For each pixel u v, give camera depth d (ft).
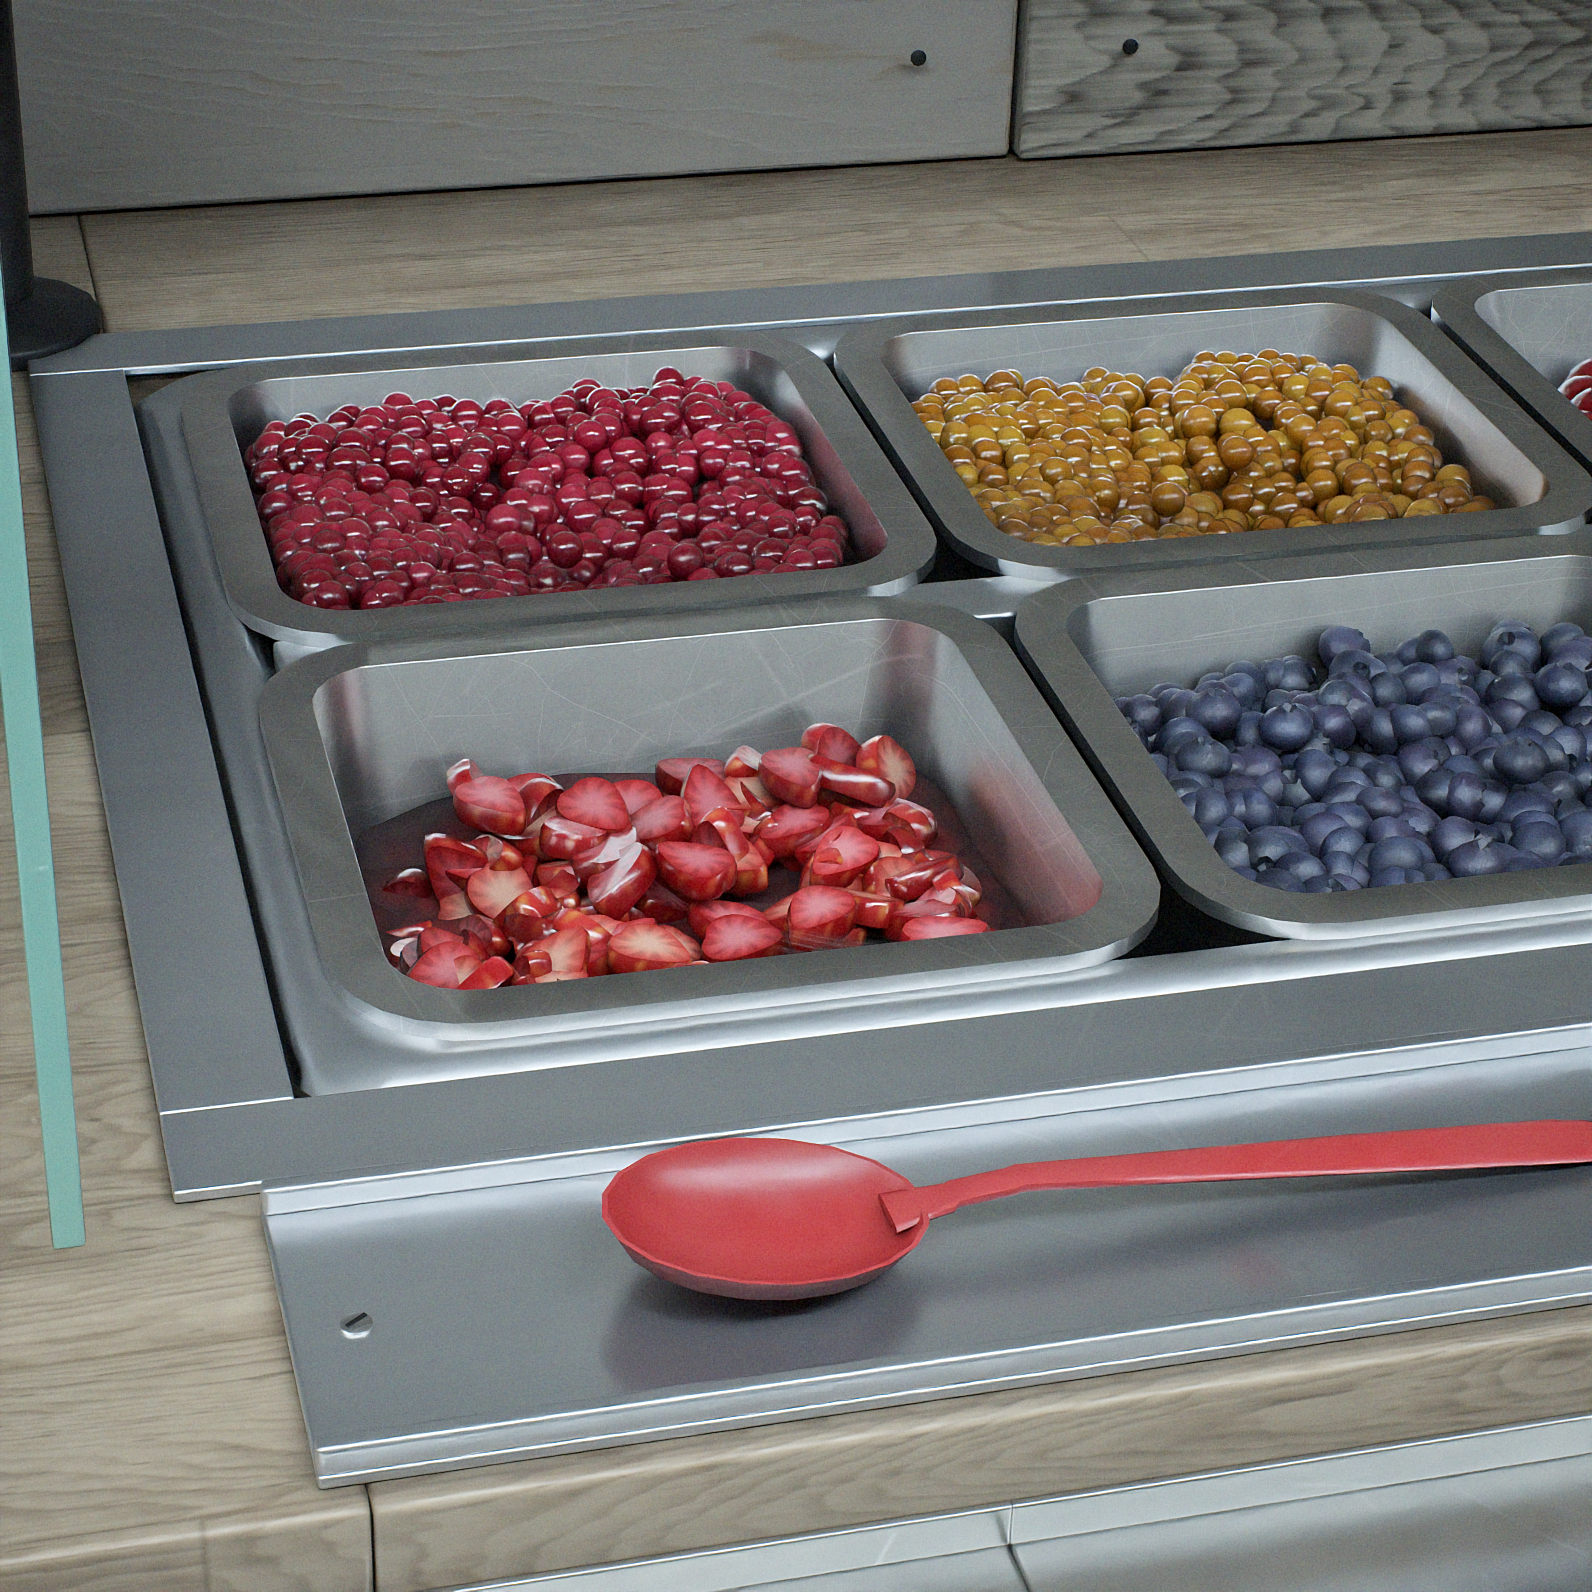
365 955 2.338
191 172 3.519
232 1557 1.903
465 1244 2.097
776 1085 2.248
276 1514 1.905
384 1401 1.972
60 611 2.792
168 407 3.108
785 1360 2.014
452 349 3.205
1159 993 2.368
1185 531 3.086
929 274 3.457
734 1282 1.997
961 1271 2.090
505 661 2.711
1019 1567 2.024
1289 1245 2.122
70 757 2.595
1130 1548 2.037
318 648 2.732
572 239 3.506
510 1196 2.139
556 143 3.601
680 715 2.769
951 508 2.953
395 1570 1.936
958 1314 2.055
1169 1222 2.138
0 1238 2.103
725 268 3.454
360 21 3.486
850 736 2.747
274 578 2.803
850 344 3.244
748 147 3.657
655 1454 1.956
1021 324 3.299
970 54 3.668
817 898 2.534
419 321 3.291
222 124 3.503
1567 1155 2.190
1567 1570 2.033
